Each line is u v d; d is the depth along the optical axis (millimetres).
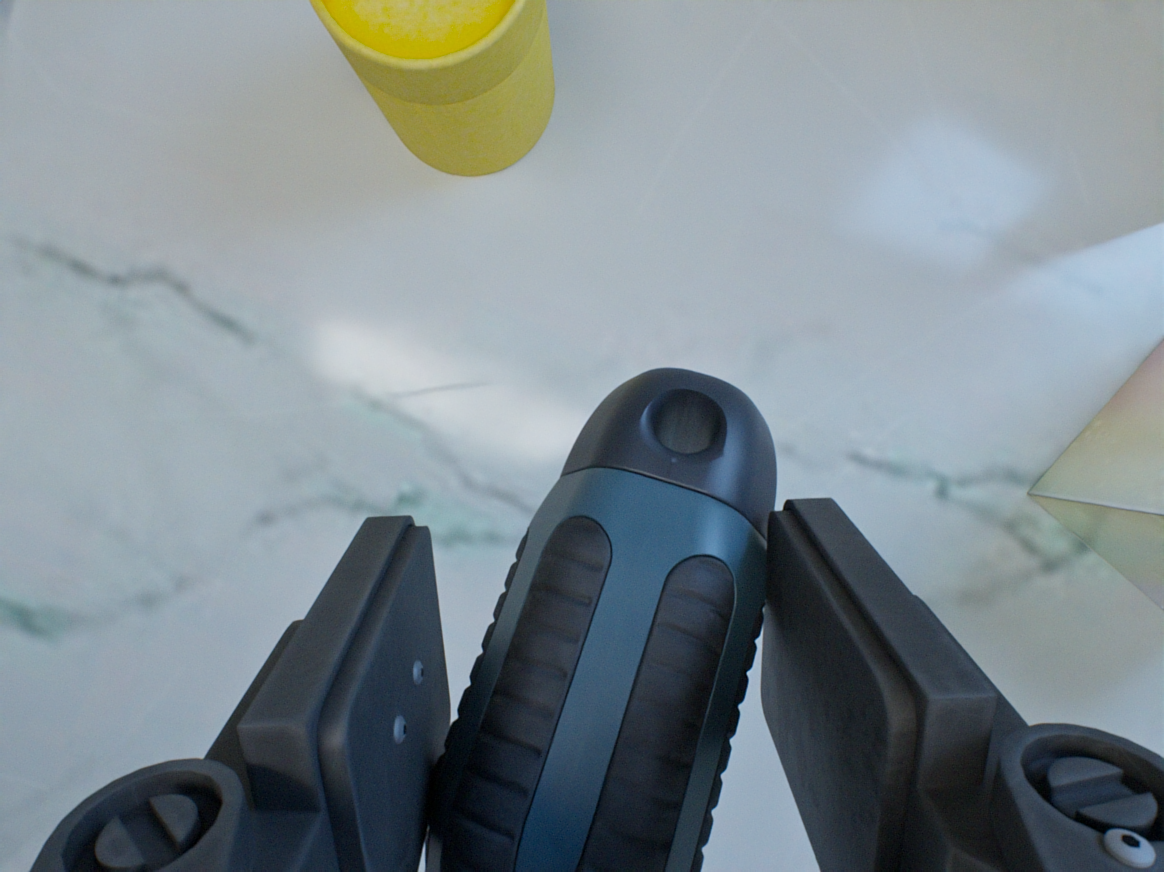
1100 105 350
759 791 363
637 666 78
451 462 360
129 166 358
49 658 366
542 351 358
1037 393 355
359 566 78
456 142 312
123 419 362
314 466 361
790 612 84
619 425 91
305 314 359
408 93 267
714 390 93
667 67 353
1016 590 358
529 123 327
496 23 250
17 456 363
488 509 361
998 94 351
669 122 354
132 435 362
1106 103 350
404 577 78
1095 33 349
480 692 85
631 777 75
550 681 78
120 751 367
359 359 359
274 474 362
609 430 92
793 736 85
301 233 358
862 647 63
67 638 366
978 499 357
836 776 70
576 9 353
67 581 365
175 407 361
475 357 359
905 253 354
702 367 357
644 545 83
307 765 56
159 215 359
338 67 355
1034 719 360
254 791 57
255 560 363
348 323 359
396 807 71
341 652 63
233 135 357
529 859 73
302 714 56
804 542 81
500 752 76
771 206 354
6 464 364
